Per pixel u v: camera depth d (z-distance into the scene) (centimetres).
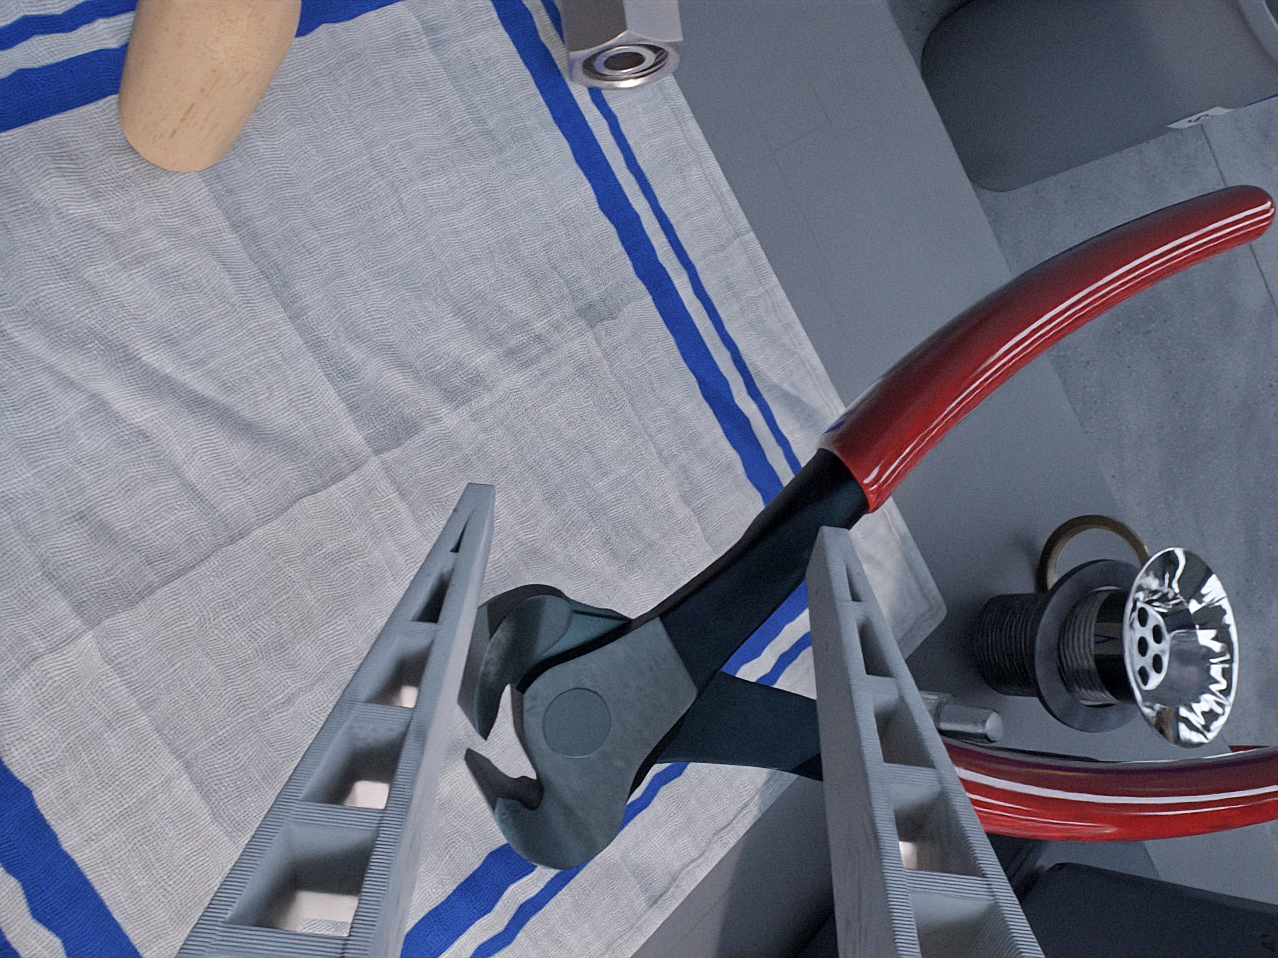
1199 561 37.8
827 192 40.3
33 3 25.7
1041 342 16.8
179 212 27.0
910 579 40.2
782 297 38.3
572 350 33.0
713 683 16.0
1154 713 35.8
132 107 24.2
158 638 25.6
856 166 41.3
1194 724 36.9
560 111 33.9
